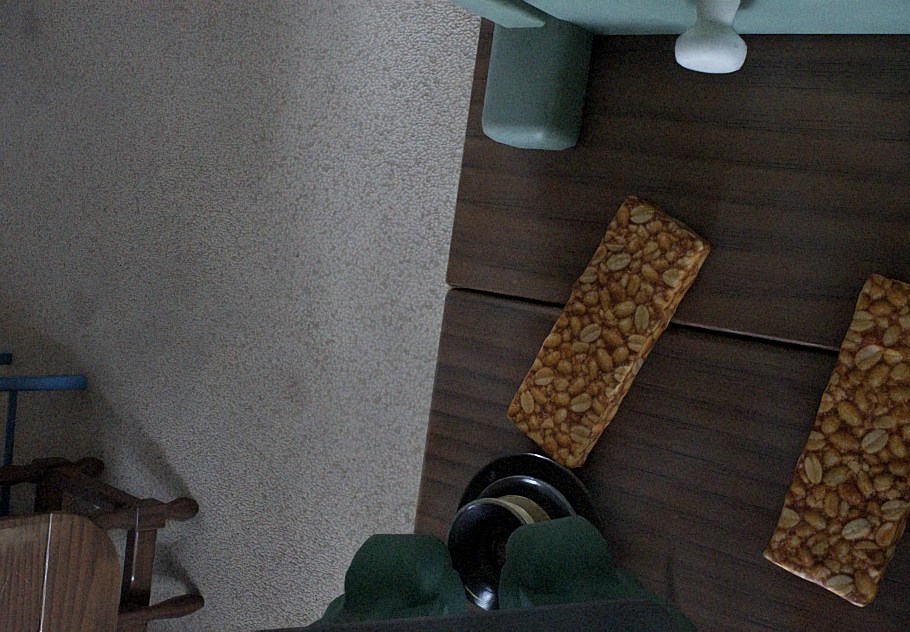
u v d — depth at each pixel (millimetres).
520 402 465
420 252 1653
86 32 2269
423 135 1657
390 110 1703
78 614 1667
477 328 499
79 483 1973
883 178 385
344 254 1755
